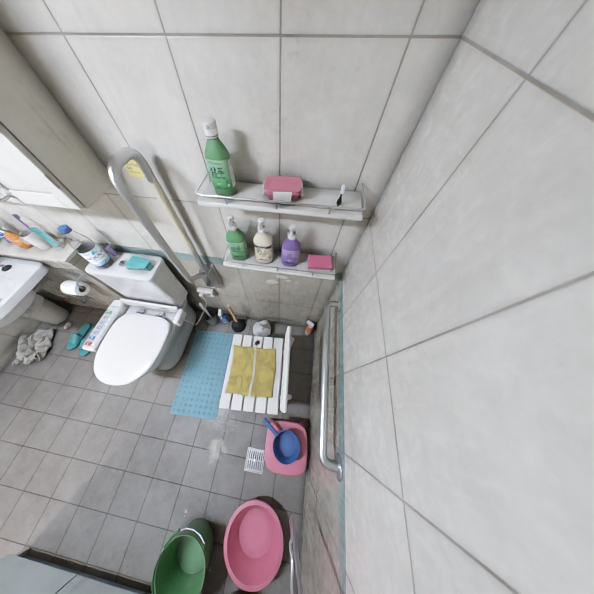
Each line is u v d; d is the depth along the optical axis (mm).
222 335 1705
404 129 467
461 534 227
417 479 306
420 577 275
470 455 230
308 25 362
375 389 480
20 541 1107
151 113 525
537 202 198
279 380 1135
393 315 444
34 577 931
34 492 1210
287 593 1002
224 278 1241
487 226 248
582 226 164
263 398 1088
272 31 375
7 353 1601
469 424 236
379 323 507
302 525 1109
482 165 267
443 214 329
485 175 260
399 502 339
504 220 228
